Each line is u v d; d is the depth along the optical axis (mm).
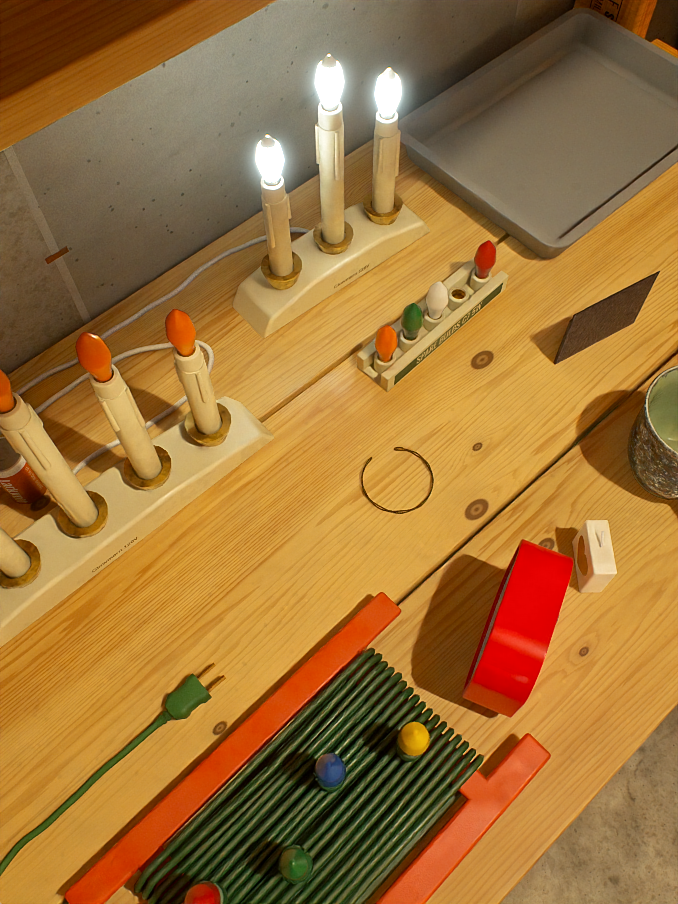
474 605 641
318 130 657
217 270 807
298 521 677
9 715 605
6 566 589
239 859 552
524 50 906
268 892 539
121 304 788
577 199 844
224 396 713
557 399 732
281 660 622
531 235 774
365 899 542
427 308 743
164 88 661
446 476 696
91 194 683
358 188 859
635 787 1336
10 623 611
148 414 729
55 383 745
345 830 532
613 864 1283
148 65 320
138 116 662
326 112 637
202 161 746
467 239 823
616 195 846
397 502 685
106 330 774
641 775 1345
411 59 856
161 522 671
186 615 640
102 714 605
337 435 716
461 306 757
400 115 910
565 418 722
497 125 898
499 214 807
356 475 697
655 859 1286
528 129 895
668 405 678
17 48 302
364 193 855
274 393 738
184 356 577
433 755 555
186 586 651
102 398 543
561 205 840
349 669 584
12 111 293
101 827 568
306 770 551
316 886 518
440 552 663
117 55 307
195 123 709
